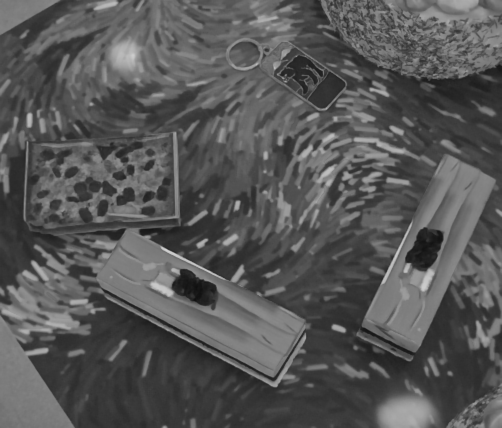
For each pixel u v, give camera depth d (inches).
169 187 24.61
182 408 22.87
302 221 24.90
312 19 27.54
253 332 21.96
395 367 23.30
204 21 27.50
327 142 25.87
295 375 23.22
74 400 22.94
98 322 23.76
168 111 26.26
